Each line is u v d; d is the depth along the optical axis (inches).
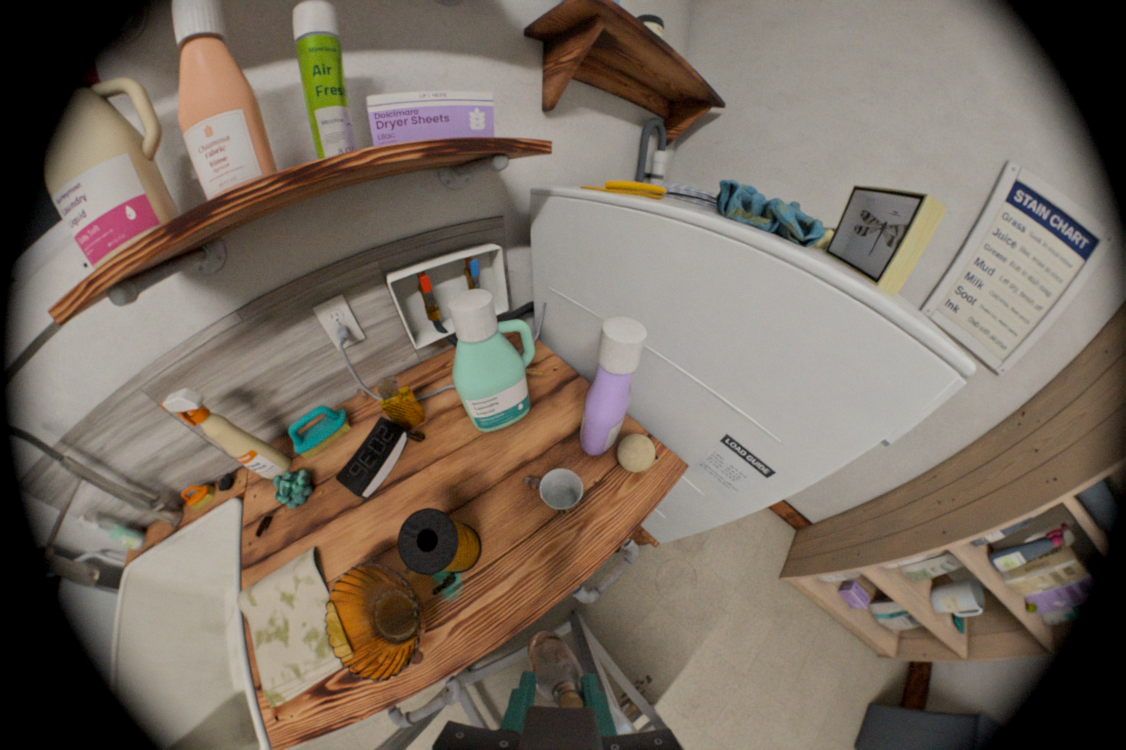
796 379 8.67
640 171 24.72
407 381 20.00
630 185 13.44
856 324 5.75
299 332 12.08
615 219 12.91
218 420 6.57
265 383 11.04
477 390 13.63
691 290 11.49
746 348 10.33
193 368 5.92
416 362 21.78
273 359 11.07
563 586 9.81
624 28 8.11
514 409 16.60
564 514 12.96
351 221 11.60
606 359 11.07
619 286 15.32
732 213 10.08
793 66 10.05
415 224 15.15
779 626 21.49
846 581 21.10
